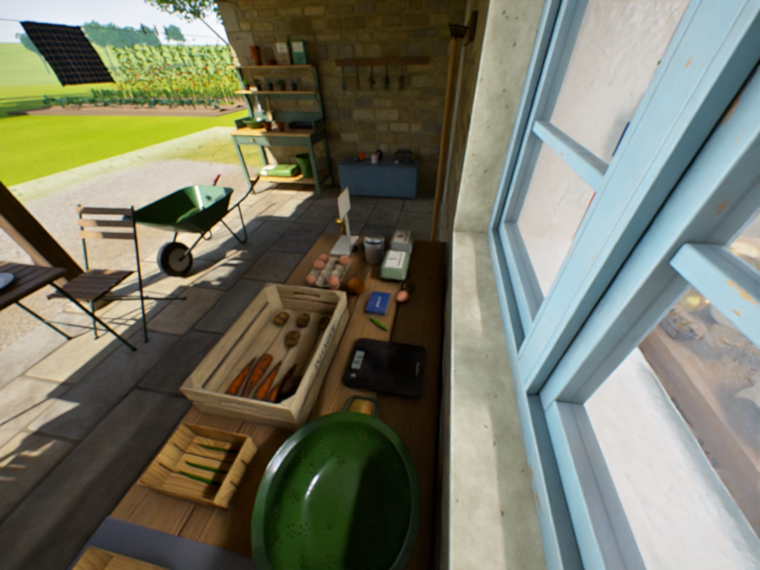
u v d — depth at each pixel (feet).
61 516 4.164
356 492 1.857
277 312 3.238
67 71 6.538
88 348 6.581
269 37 11.254
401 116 12.100
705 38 0.666
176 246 8.278
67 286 5.987
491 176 2.785
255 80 11.886
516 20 2.069
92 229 11.297
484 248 2.940
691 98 0.683
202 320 7.211
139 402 5.508
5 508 4.261
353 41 10.826
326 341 2.531
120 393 5.668
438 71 10.888
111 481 4.488
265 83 12.337
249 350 2.821
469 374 1.780
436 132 12.244
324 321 2.944
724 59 0.613
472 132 2.574
